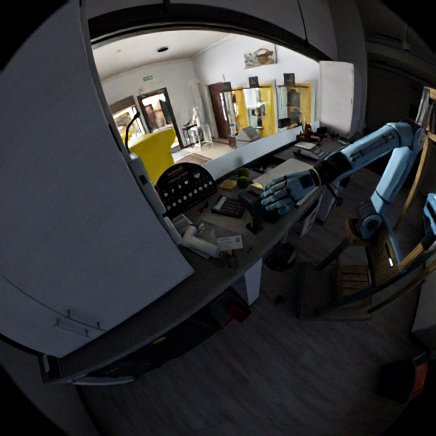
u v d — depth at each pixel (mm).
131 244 309
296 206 678
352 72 689
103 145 181
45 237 155
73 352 270
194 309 450
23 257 115
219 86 3431
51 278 179
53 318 190
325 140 1301
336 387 487
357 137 1388
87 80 101
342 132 1272
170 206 750
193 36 1630
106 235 257
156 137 1358
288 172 903
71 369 198
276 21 409
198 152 4312
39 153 101
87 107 129
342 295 777
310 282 1144
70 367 204
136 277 360
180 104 3960
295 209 679
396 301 766
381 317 756
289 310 1157
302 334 968
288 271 1434
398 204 1601
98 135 167
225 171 954
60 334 211
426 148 215
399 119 1793
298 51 725
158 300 478
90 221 221
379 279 410
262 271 1497
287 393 605
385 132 230
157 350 575
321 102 1239
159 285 437
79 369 217
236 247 580
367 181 2180
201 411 563
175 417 490
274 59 1764
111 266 293
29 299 125
